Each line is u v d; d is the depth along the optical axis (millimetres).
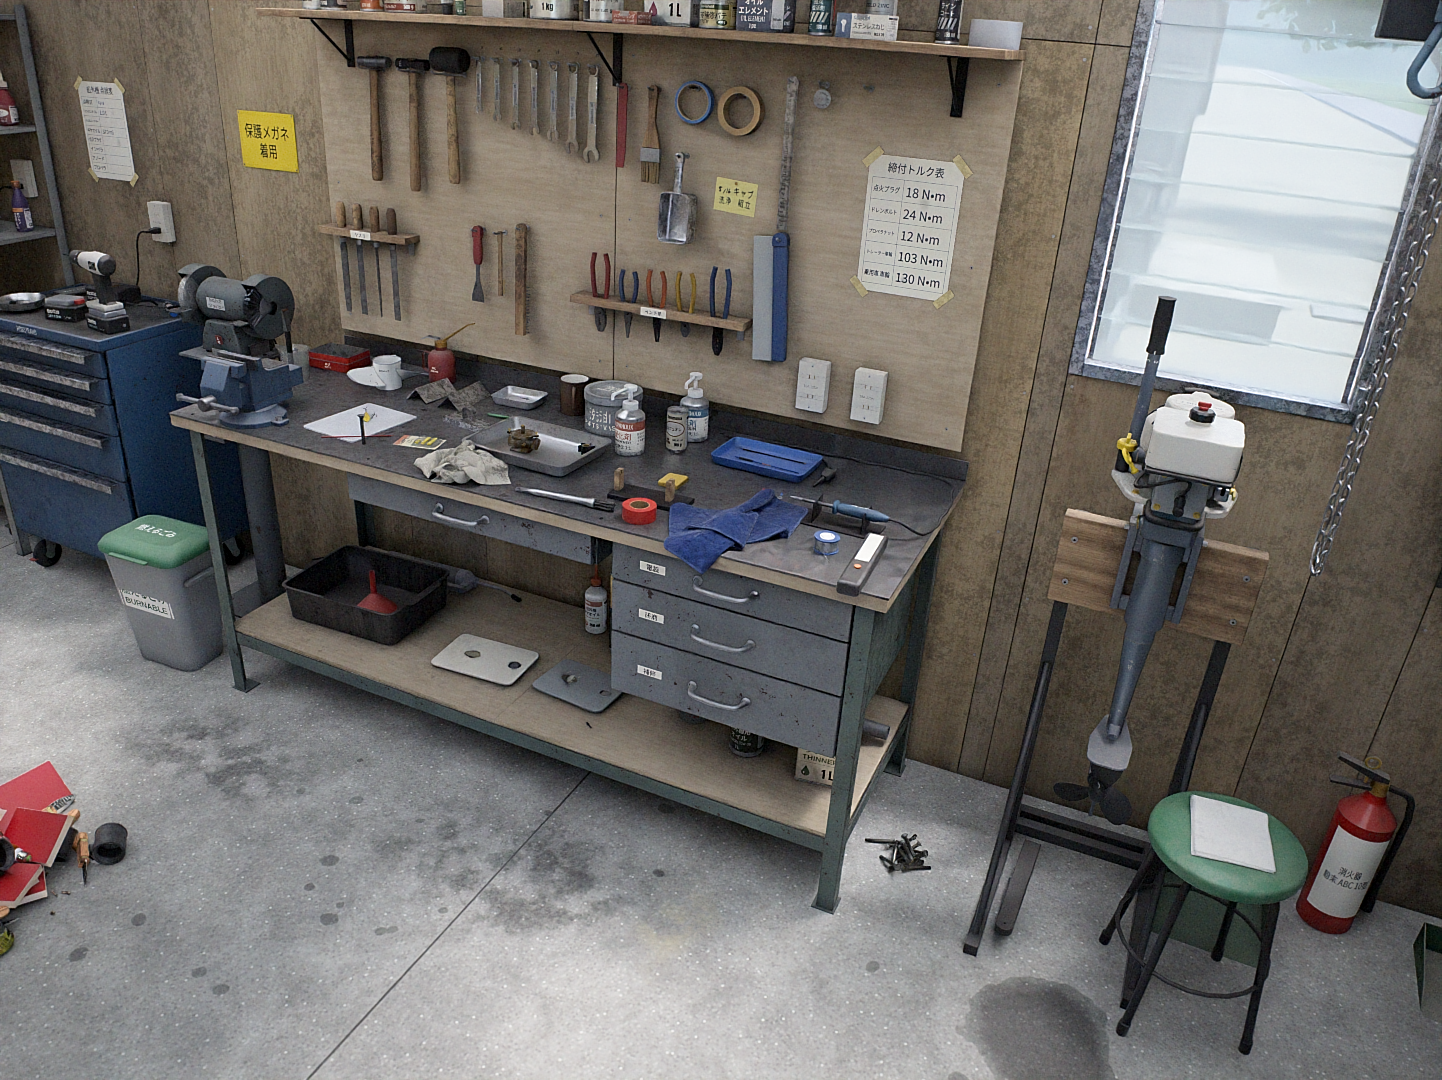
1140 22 2009
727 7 2149
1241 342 2205
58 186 3475
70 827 2383
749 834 2622
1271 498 2258
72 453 3222
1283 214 2077
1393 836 2428
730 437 2700
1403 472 2126
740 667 2246
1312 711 2398
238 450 3225
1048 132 2163
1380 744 2360
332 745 2840
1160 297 1949
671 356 2694
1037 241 2257
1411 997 2241
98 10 3104
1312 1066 2076
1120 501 2400
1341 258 2065
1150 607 2073
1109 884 2524
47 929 2214
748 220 2466
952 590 2668
